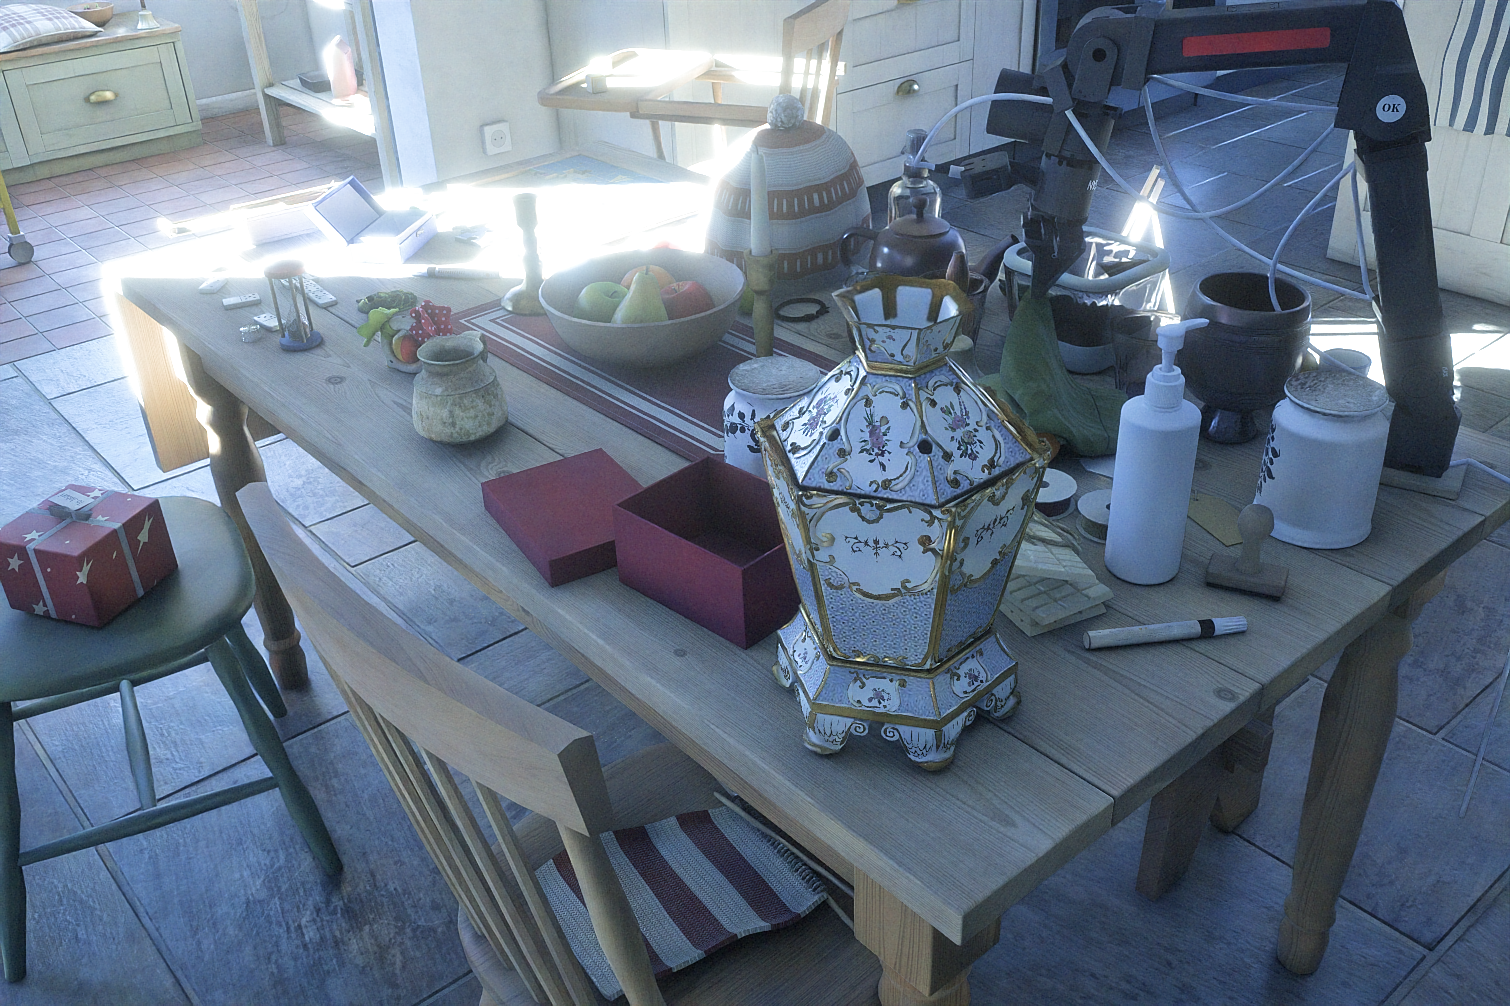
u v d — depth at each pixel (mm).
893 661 996
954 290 939
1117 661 1127
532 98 4070
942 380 927
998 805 987
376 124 4566
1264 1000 1749
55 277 4171
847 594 963
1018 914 1885
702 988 1243
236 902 1952
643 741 2223
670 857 1370
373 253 1983
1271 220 4246
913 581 939
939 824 972
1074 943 1838
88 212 4711
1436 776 2091
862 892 1071
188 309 1865
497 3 3884
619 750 2206
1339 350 1479
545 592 1243
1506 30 3329
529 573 1271
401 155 4091
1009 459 937
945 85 4336
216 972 1844
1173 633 1139
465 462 1461
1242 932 1844
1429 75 3562
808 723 1035
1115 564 1225
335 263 2000
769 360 1334
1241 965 1797
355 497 2944
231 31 5714
